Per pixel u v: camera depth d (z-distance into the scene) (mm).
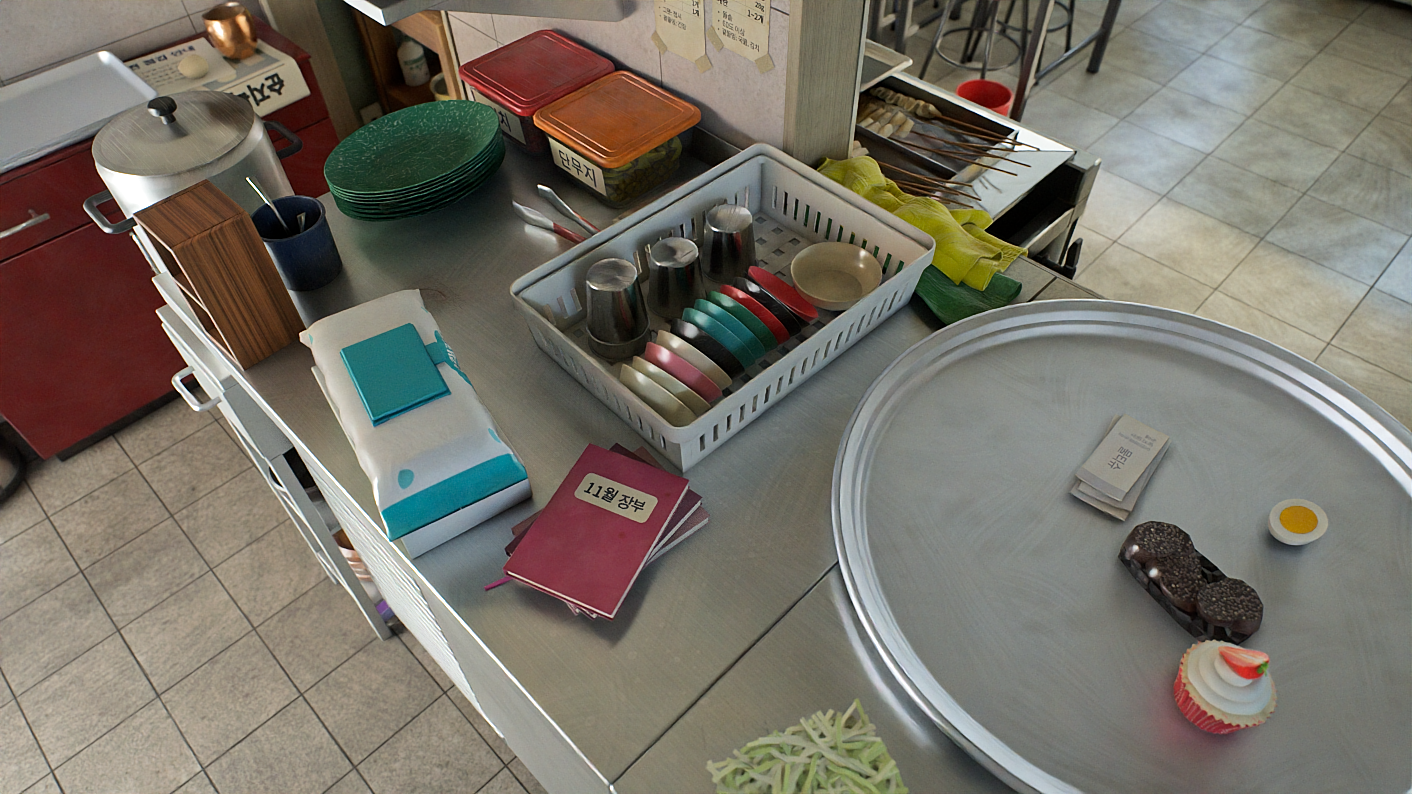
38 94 1919
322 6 2341
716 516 861
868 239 1050
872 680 752
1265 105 3112
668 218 1059
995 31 3138
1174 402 937
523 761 1540
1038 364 976
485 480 791
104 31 1989
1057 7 3606
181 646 1864
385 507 760
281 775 1689
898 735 721
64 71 1958
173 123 1132
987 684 746
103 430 2216
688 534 844
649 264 1105
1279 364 944
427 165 1168
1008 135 1474
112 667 1837
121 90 1924
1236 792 687
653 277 1011
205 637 1876
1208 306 2467
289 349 1020
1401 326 2403
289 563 1988
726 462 903
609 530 813
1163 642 766
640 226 1033
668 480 848
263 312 978
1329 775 693
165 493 2120
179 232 890
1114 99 3156
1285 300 2477
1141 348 988
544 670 763
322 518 1598
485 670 1222
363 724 1749
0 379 1945
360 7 944
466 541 848
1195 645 724
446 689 1792
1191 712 716
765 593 807
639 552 797
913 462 895
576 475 854
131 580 1968
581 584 778
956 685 746
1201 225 2695
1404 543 822
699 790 697
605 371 882
